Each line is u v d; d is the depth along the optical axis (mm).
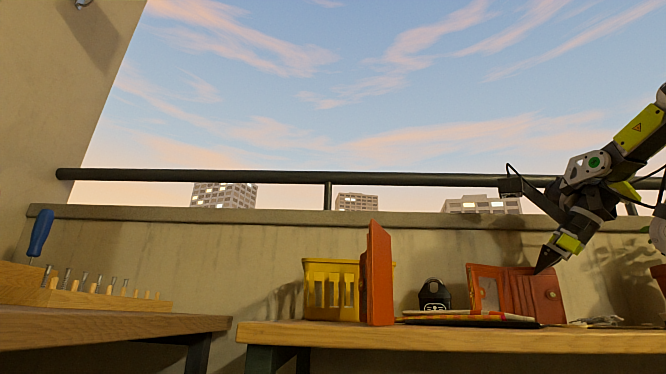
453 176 824
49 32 846
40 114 830
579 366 617
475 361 631
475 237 731
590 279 682
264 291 704
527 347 264
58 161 890
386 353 644
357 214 754
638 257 695
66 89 910
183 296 706
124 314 332
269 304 692
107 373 648
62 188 905
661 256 693
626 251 702
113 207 788
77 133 955
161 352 661
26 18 778
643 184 795
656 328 308
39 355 666
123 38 1145
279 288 705
